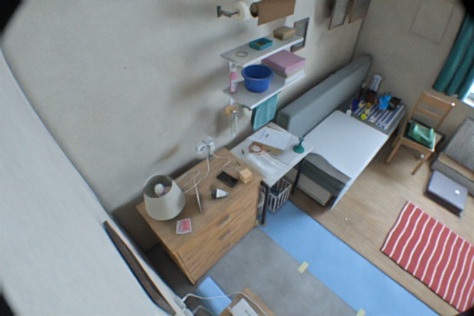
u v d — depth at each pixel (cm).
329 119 287.0
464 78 235.1
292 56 167.3
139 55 118.9
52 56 89.9
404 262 213.0
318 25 224.6
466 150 267.5
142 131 146.8
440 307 183.2
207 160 176.1
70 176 82.4
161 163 174.4
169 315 73.7
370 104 300.6
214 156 190.8
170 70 137.6
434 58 254.3
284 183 277.0
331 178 227.9
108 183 148.7
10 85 62.1
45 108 98.8
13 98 56.5
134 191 169.6
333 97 274.4
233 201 163.0
